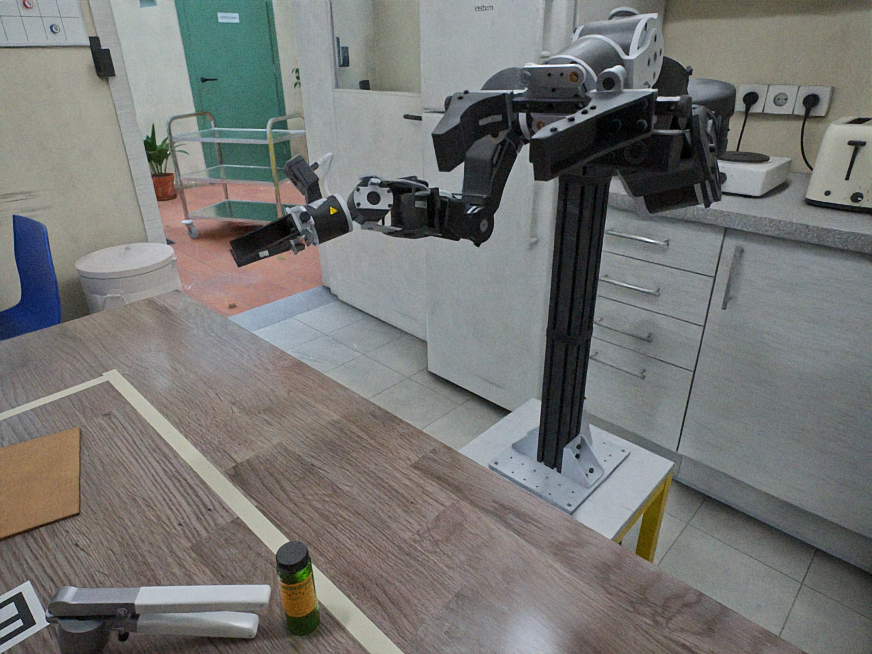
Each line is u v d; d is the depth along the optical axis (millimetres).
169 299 1330
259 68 5976
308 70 2724
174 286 2113
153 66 5240
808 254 1285
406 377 2398
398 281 2683
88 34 1966
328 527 687
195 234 4180
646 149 435
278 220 678
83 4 1930
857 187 1287
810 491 1457
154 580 620
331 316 2959
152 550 658
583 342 1025
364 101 2447
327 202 740
